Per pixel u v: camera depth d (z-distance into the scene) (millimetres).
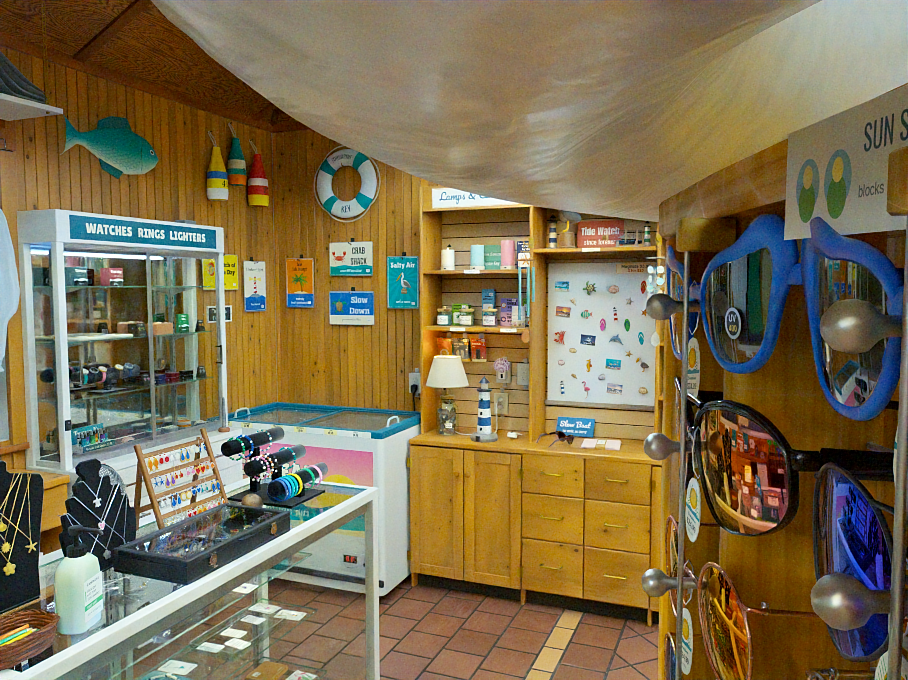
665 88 225
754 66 354
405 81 165
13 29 2847
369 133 234
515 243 3923
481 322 4028
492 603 3657
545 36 128
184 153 3794
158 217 3633
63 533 1544
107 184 3341
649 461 3330
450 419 3864
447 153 247
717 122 371
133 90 3467
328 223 4364
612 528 3418
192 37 213
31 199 2991
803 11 371
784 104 404
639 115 263
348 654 3156
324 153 4341
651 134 318
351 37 142
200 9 162
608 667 3043
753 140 415
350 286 4337
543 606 3621
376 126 220
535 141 240
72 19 2932
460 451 3685
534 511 3558
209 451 2055
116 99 3382
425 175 331
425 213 3874
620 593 3425
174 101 3701
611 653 3155
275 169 4479
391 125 215
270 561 1816
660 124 313
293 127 4387
